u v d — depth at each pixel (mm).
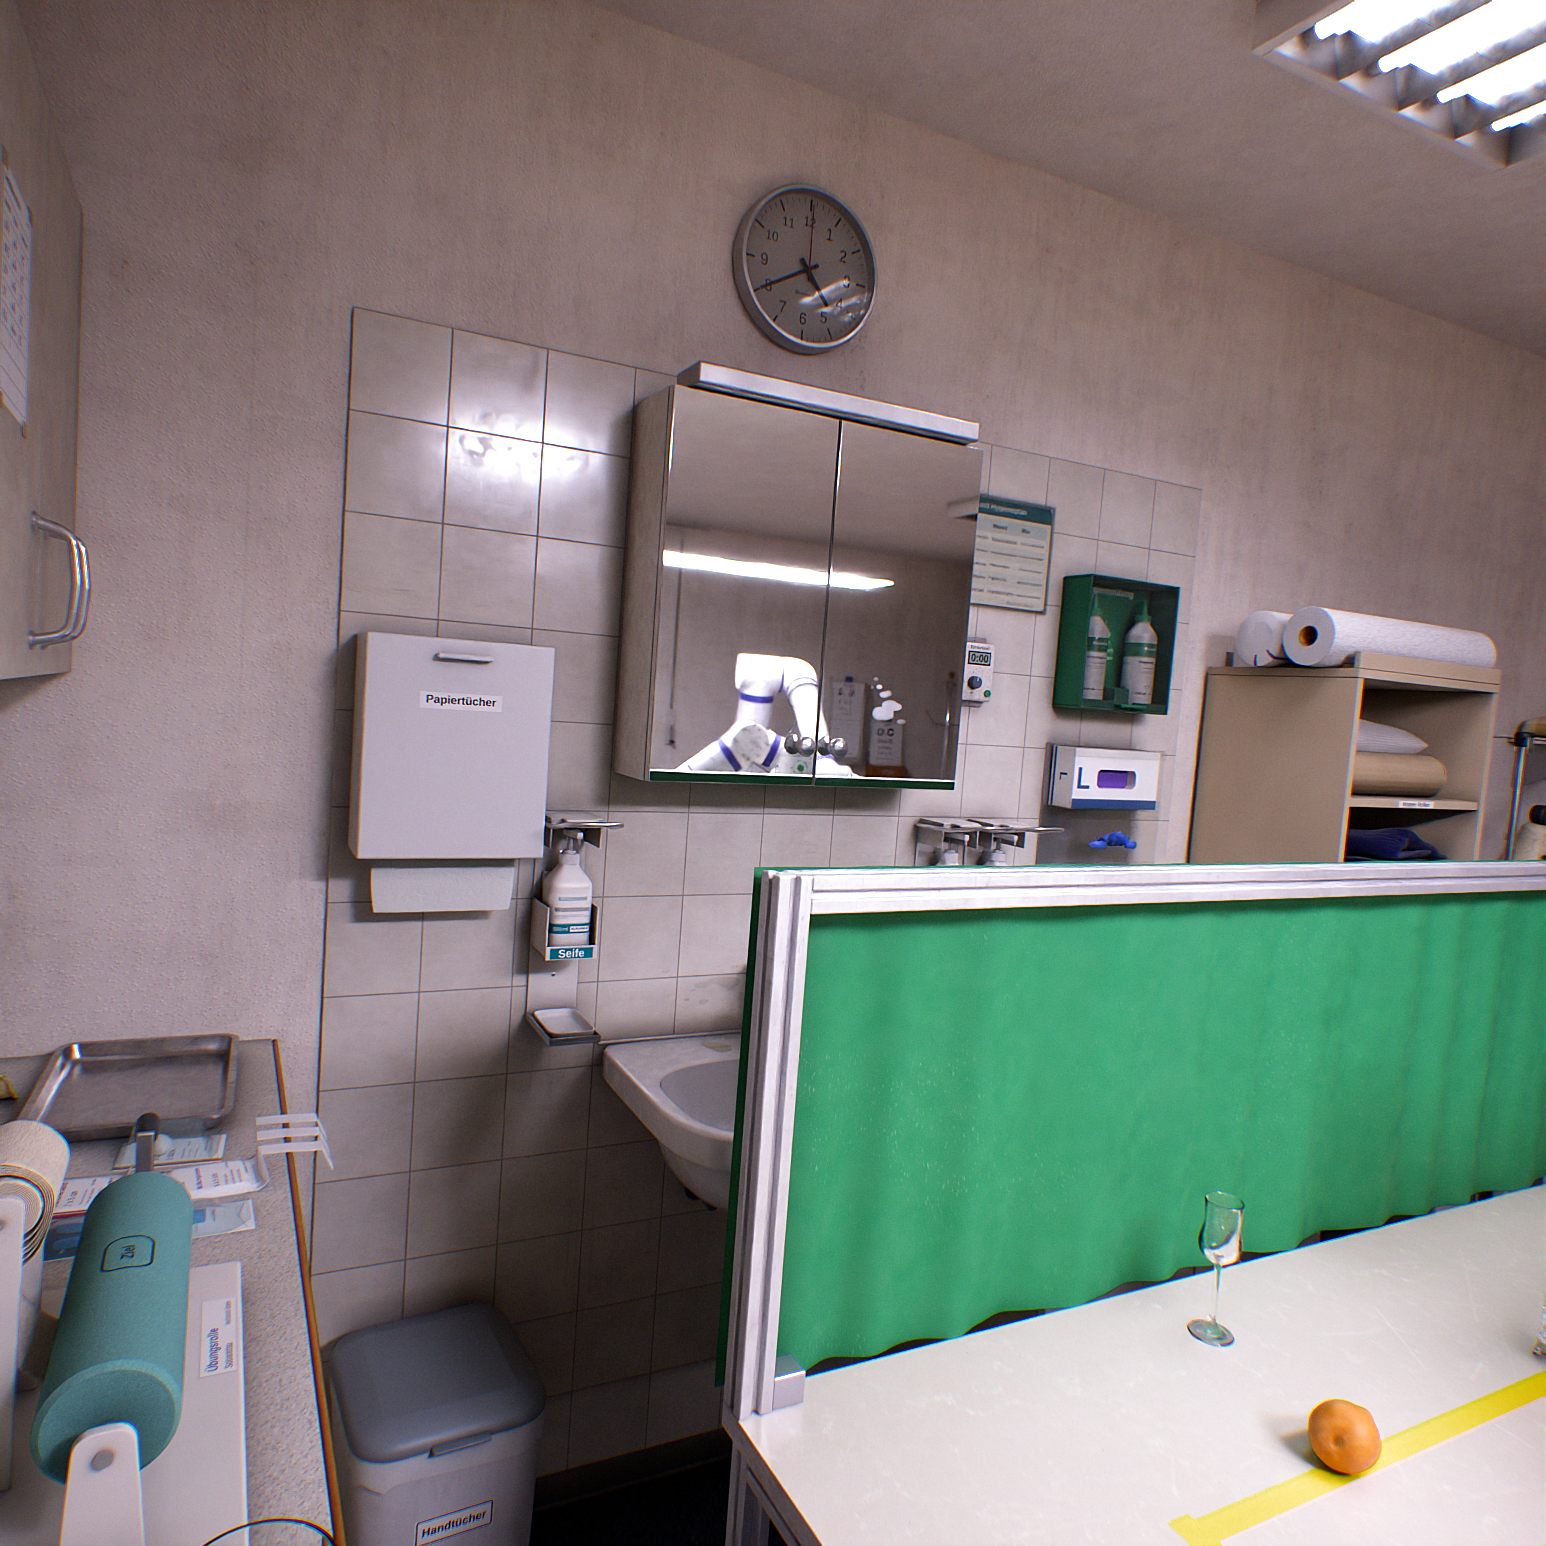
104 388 1480
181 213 1500
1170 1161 1471
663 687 1700
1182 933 1446
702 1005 1976
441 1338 1687
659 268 1815
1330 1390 1263
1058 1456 1117
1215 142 1993
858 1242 1252
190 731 1567
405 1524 1486
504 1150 1833
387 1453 1460
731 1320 1156
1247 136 1965
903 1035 1245
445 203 1654
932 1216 1297
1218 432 2435
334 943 1677
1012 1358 1280
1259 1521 1045
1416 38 1543
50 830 1501
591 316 1771
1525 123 1735
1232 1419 1197
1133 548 2342
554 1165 1877
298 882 1653
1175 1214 1484
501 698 1632
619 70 1753
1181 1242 1514
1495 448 2903
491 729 1630
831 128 1933
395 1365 1614
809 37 1766
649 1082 1723
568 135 1727
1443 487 2819
